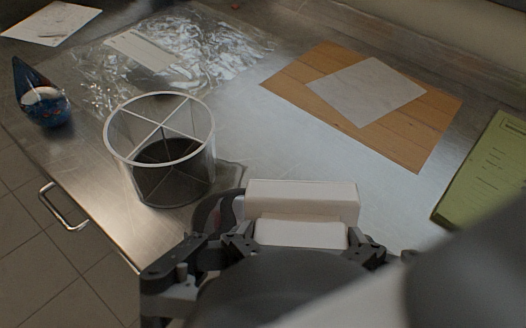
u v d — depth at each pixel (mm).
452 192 432
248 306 60
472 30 578
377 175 455
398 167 468
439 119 548
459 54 595
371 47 694
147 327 122
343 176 449
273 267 77
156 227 376
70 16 679
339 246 197
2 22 645
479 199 428
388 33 658
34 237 1273
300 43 682
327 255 86
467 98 597
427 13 609
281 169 449
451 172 470
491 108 582
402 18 644
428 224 408
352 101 561
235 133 488
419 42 629
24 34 621
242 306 61
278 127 505
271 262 81
